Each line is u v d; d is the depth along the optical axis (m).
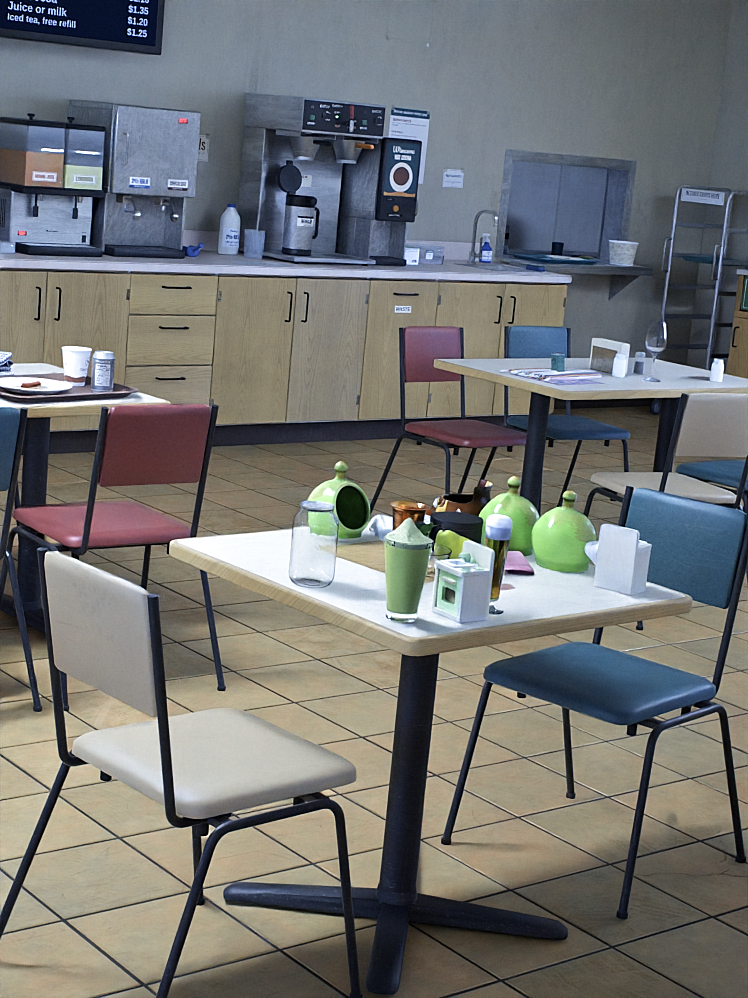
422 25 9.897
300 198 9.040
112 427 4.745
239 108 9.281
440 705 5.155
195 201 9.237
